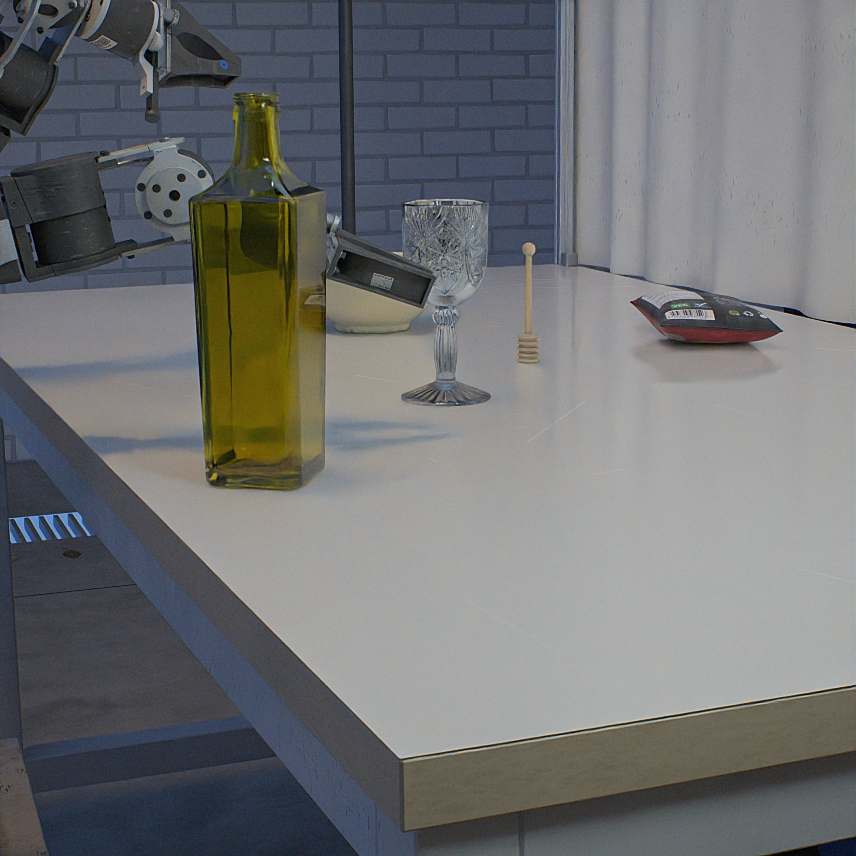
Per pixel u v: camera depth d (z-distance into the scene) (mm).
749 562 970
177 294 2144
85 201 1217
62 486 1472
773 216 1986
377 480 1170
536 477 1175
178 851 2474
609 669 800
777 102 1957
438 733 725
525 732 725
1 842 1413
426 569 962
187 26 1566
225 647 991
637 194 2275
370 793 737
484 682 785
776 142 1967
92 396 1479
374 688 778
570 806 744
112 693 3107
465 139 5236
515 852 739
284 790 2684
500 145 5278
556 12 2365
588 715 743
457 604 899
